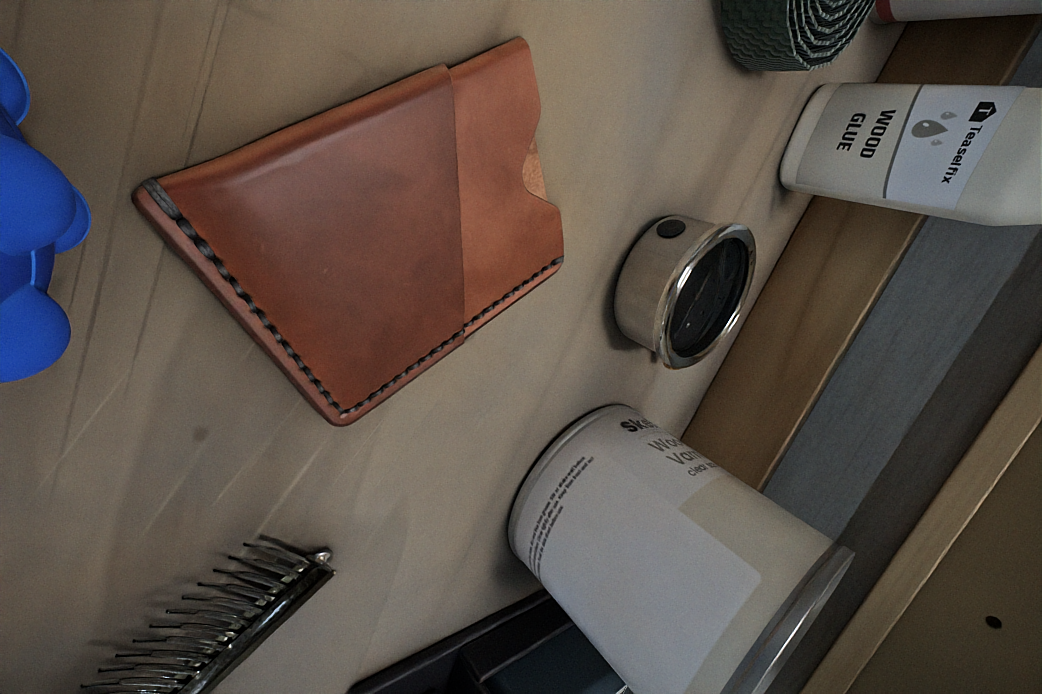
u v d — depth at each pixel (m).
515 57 0.123
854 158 0.226
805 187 0.251
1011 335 0.241
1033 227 0.241
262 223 0.101
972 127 0.196
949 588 0.226
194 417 0.121
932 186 0.206
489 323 0.172
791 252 0.303
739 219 0.254
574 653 0.269
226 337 0.118
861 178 0.226
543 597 0.291
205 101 0.096
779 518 0.188
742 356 0.315
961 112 0.199
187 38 0.090
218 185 0.094
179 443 0.121
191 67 0.092
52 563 0.115
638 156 0.183
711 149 0.211
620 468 0.210
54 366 0.099
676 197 0.210
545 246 0.160
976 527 0.222
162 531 0.129
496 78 0.122
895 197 0.219
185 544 0.134
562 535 0.208
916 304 0.269
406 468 0.177
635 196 0.192
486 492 0.216
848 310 0.277
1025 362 0.236
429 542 0.205
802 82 0.235
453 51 0.122
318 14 0.101
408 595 0.212
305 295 0.114
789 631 0.151
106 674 0.136
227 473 0.133
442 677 0.249
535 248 0.157
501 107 0.126
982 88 0.198
